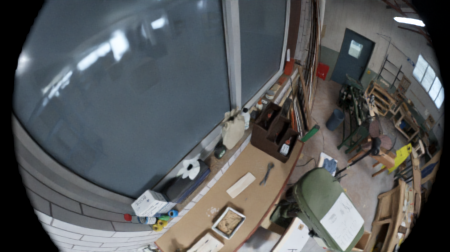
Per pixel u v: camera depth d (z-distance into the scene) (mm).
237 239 460
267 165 782
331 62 3007
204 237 450
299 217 572
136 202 326
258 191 666
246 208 598
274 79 1158
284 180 691
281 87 1118
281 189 653
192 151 632
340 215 290
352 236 168
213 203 632
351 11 1395
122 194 328
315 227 334
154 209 365
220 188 700
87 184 178
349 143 1794
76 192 117
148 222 348
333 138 1962
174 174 580
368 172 1222
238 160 830
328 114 2414
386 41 974
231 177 748
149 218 366
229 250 409
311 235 407
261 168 772
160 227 385
